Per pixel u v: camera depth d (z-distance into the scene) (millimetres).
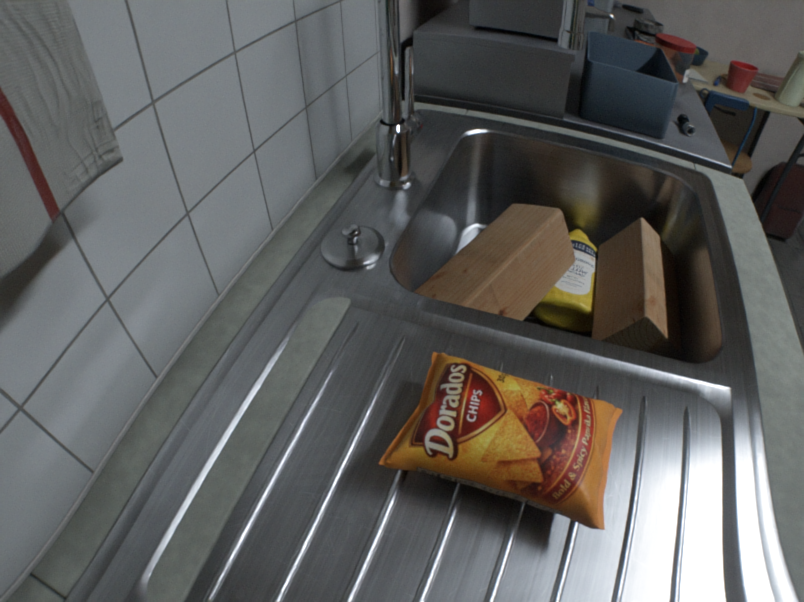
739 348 397
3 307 227
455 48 713
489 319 436
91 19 230
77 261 280
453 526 312
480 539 304
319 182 602
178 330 411
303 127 532
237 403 379
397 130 532
